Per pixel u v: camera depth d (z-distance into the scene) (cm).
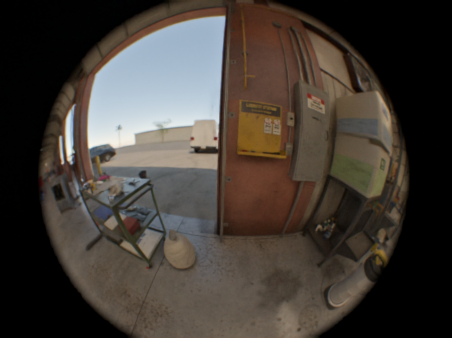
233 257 107.7
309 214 123.4
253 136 95.3
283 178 107.9
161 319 26.2
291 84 71.4
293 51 50.8
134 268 68.0
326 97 59.1
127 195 62.4
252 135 95.1
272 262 96.1
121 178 90.0
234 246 123.5
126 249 77.3
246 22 36.3
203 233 142.8
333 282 40.6
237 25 41.0
